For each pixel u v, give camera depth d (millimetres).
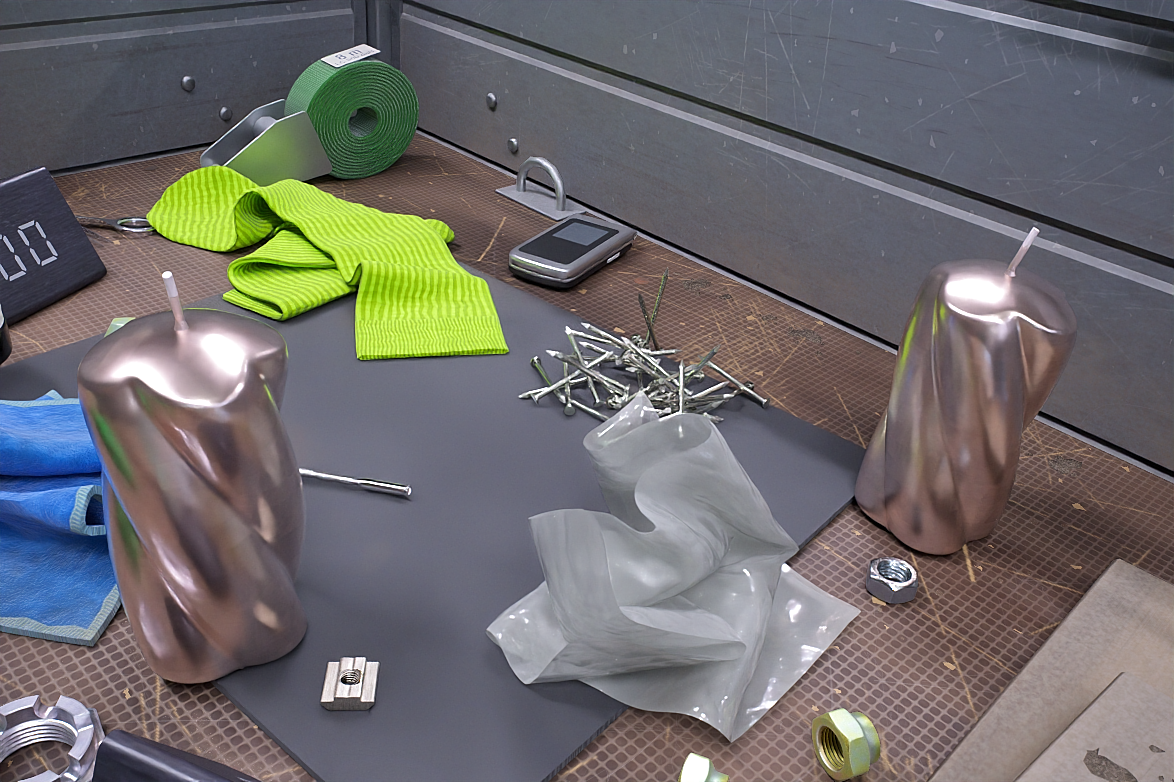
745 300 719
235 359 340
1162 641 426
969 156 596
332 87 805
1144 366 563
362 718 383
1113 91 530
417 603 436
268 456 351
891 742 399
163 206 766
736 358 647
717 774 355
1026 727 381
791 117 675
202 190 773
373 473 510
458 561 460
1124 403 577
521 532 480
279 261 666
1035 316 430
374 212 782
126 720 381
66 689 390
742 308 708
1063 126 554
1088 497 548
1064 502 542
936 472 473
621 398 577
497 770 368
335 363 596
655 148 769
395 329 628
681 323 682
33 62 773
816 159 674
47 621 413
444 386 584
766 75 678
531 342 635
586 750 385
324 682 390
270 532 375
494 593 445
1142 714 362
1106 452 587
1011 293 437
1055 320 432
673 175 764
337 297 656
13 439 459
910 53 602
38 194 639
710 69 709
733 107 706
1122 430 583
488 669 408
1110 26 525
